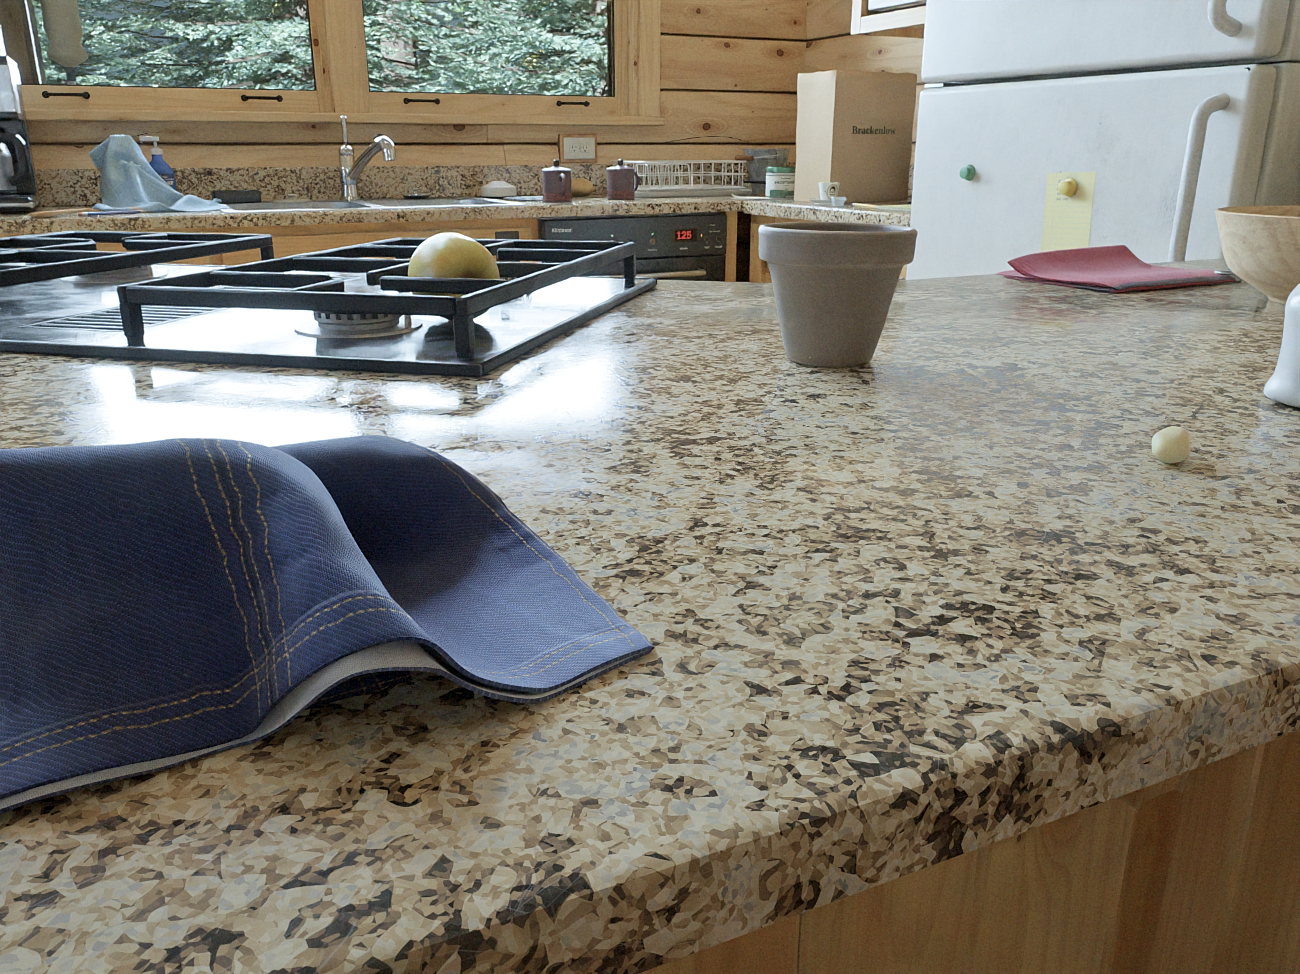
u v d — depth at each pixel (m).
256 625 0.293
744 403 0.658
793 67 3.793
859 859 0.262
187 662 0.290
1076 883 0.713
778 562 0.406
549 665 0.318
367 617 0.274
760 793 0.261
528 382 0.717
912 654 0.332
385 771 0.270
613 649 0.327
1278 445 0.564
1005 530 0.439
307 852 0.239
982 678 0.317
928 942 0.659
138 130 2.955
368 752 0.279
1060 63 1.832
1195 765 0.318
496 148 3.420
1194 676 0.318
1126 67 1.734
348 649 0.269
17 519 0.296
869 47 3.474
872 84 2.978
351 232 2.726
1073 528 0.442
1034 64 1.884
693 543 0.426
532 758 0.276
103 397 0.676
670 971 0.566
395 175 3.265
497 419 0.620
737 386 0.704
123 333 0.862
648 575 0.394
